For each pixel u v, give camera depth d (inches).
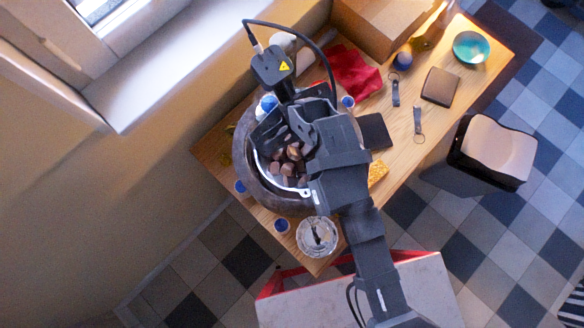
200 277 61.62
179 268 62.04
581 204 65.29
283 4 28.70
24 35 17.67
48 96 17.29
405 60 34.91
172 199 41.55
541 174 66.95
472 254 62.73
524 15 77.37
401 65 34.91
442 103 34.44
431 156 63.50
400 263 29.32
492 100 71.26
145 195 34.83
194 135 33.66
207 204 55.20
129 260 45.38
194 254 62.73
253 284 61.30
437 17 37.15
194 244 63.22
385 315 13.83
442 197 65.68
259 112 22.38
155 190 35.85
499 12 77.28
